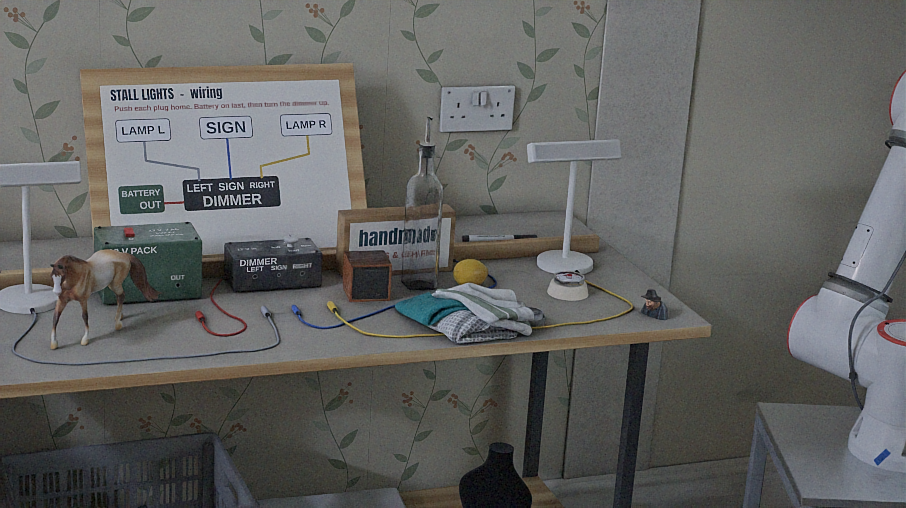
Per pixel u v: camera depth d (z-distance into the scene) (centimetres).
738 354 347.4
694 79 320.9
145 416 305.7
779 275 344.0
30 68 276.5
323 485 323.8
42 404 297.9
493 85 306.6
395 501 311.8
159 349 244.4
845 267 270.4
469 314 253.9
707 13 316.9
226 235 278.9
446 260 282.2
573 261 287.8
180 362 240.4
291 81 286.7
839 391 360.2
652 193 325.9
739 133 328.7
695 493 354.0
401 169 306.2
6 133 278.9
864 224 270.4
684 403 347.0
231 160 281.1
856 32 329.9
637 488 348.4
